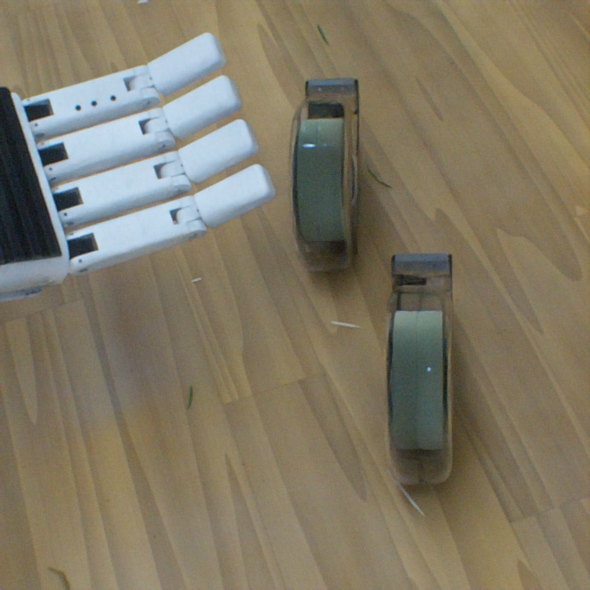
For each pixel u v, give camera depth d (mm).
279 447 549
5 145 489
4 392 582
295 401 563
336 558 513
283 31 721
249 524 527
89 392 577
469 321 581
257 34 722
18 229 478
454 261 604
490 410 550
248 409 563
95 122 523
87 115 516
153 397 572
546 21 704
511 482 527
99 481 547
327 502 530
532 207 620
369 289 598
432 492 528
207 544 523
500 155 644
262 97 689
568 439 537
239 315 596
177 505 536
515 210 620
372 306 592
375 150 655
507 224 615
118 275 619
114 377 581
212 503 535
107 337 596
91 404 573
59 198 503
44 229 481
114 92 517
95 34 736
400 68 692
